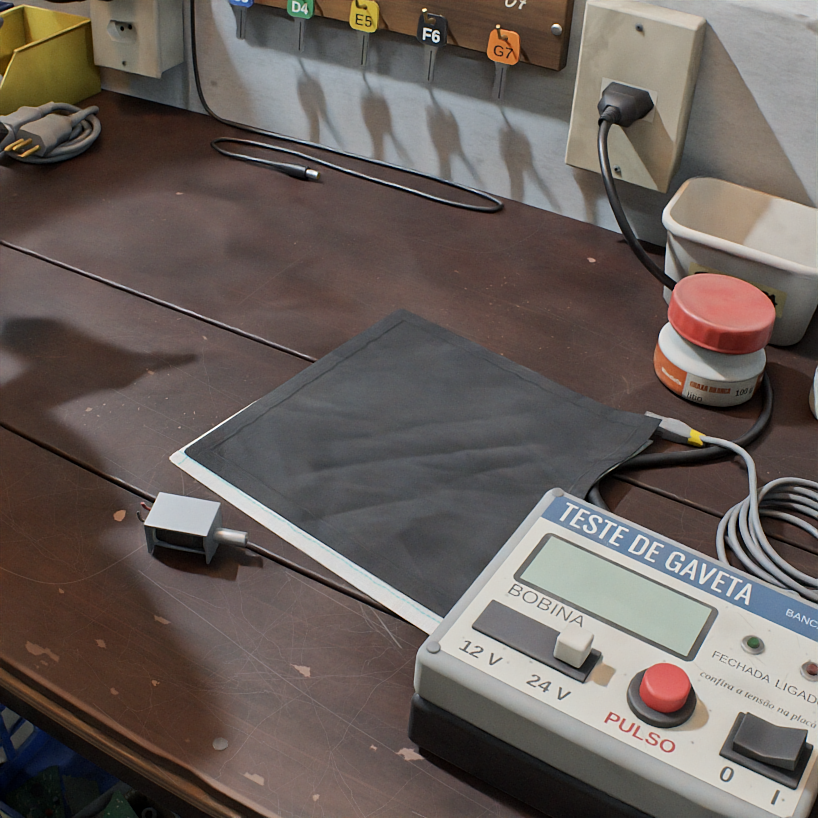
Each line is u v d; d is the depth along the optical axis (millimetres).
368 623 462
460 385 597
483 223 751
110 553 485
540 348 633
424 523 509
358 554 491
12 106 831
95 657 436
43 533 492
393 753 409
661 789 338
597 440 563
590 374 615
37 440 545
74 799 1226
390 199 773
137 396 577
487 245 727
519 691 361
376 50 782
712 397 589
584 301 677
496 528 509
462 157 796
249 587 474
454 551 496
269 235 722
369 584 478
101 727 415
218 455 540
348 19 762
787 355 643
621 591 399
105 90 922
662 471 551
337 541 497
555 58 701
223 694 427
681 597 398
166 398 577
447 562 490
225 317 642
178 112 885
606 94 644
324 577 482
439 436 561
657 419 567
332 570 484
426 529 506
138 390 582
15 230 716
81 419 559
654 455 551
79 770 1271
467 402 585
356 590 477
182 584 473
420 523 509
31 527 494
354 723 420
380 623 462
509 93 748
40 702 428
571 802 369
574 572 406
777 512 524
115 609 458
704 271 639
